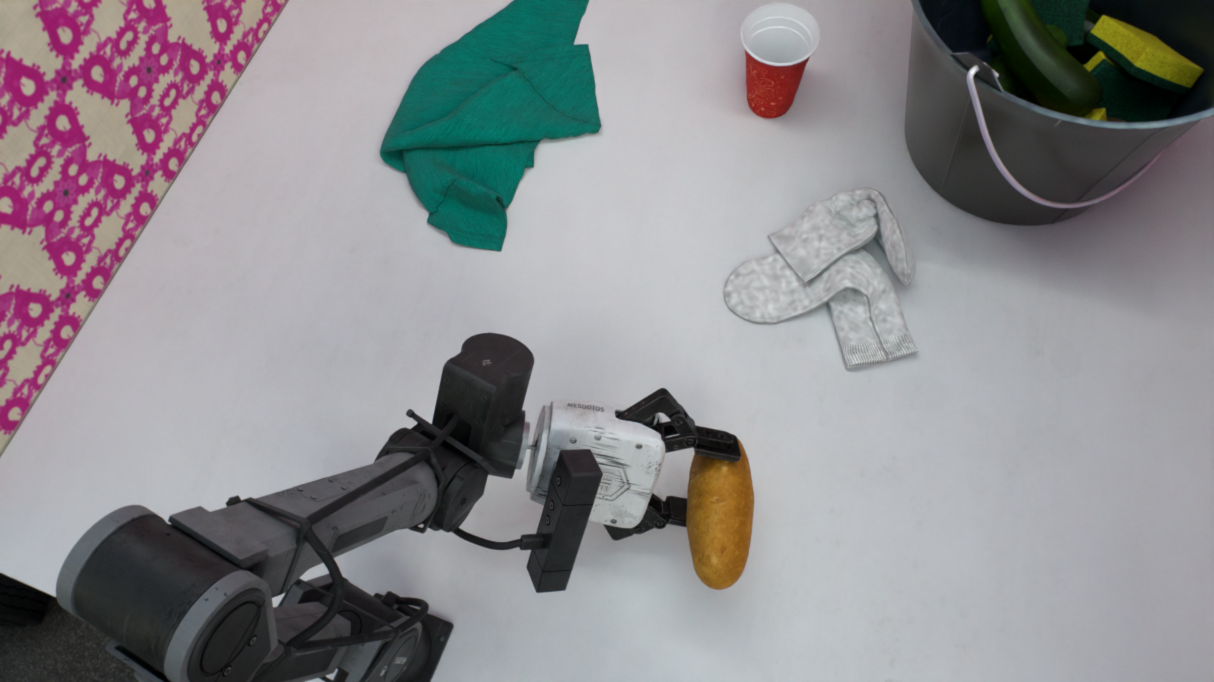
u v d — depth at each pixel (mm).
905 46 1091
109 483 952
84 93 933
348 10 1175
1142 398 908
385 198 1062
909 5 1114
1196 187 993
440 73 1107
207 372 993
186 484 945
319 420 962
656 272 1000
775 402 934
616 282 999
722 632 852
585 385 956
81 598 469
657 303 986
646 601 868
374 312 1006
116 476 954
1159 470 880
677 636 854
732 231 1013
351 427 956
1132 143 805
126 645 468
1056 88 863
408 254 1031
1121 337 934
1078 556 855
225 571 477
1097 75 913
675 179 1044
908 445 907
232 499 554
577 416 792
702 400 940
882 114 1057
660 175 1047
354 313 1007
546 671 850
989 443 902
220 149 1106
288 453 950
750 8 1130
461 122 1052
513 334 984
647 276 999
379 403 964
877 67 1083
